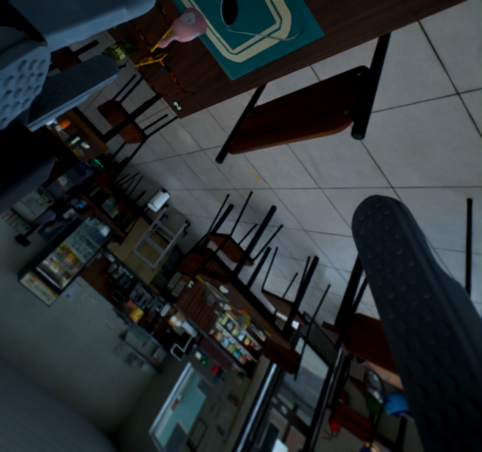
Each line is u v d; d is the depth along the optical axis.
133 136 2.217
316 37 0.498
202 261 2.339
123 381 5.597
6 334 4.808
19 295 5.008
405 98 1.309
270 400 3.393
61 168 5.386
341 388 3.040
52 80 0.187
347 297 1.555
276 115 0.710
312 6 0.470
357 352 1.203
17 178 0.113
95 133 1.791
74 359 5.244
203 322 4.428
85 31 0.132
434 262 0.083
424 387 0.068
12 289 4.974
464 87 1.145
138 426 5.202
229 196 3.076
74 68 0.199
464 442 0.058
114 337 5.672
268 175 2.375
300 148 1.936
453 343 0.067
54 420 4.332
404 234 0.088
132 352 5.791
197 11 0.611
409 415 1.505
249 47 0.597
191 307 4.374
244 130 0.790
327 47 0.500
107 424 5.309
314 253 2.775
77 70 0.199
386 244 0.092
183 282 4.518
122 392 5.548
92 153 1.970
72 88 0.192
